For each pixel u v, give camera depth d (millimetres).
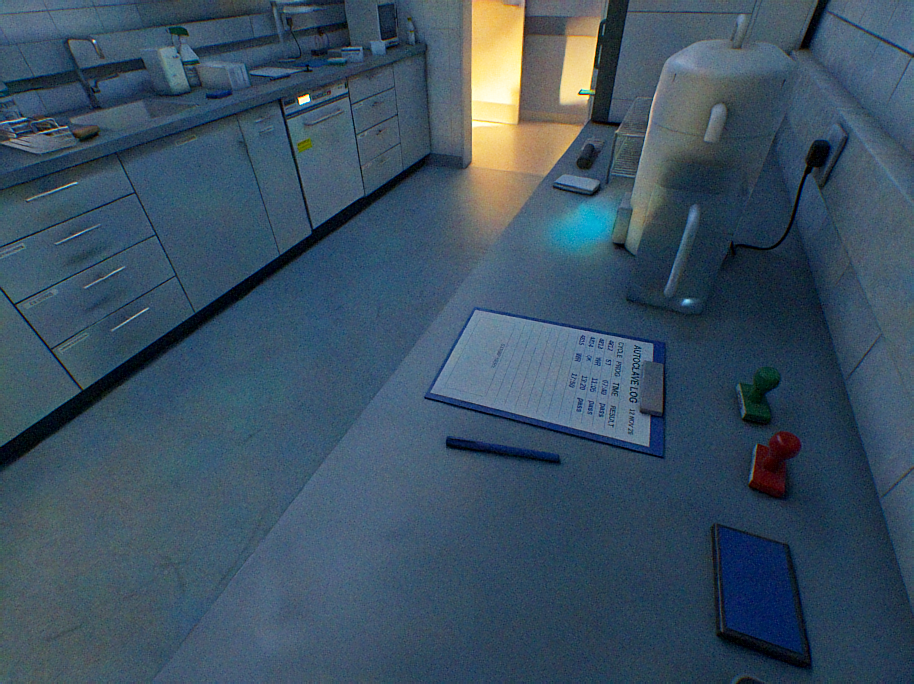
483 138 4568
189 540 1417
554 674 391
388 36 3254
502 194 3466
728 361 689
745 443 573
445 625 422
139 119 2131
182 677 395
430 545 480
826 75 1055
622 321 769
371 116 3047
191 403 1862
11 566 1365
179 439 1721
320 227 2932
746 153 745
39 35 1853
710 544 475
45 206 1527
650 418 603
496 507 512
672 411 615
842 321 704
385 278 2573
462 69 3424
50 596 1297
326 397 1874
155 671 1154
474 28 4566
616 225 942
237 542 1409
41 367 1631
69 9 1921
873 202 603
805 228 975
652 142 814
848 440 573
